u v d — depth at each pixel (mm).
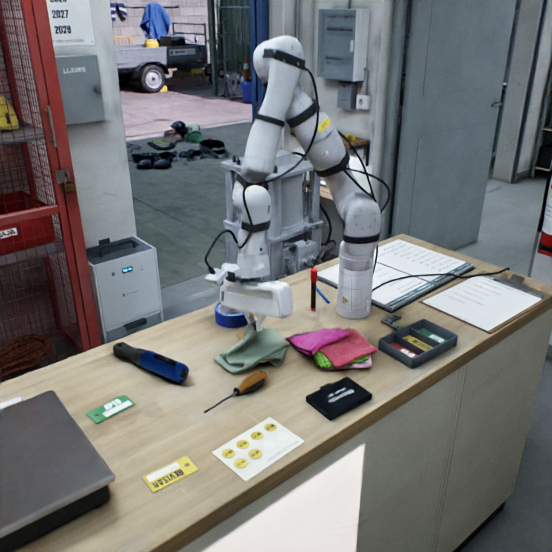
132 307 2924
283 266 3296
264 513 1063
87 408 1201
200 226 4748
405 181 3629
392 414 1261
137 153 6882
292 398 1232
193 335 1466
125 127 8546
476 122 3894
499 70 3855
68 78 2632
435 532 1671
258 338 1441
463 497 1727
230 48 14284
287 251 3274
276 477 1047
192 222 4835
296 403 1217
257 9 3475
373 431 1230
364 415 1182
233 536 1023
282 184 3161
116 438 1119
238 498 992
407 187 3662
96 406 1207
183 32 12869
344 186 1443
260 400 1226
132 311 2932
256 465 1052
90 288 2516
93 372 1319
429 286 1688
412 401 1303
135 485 1009
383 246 1966
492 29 3653
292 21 3443
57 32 2606
